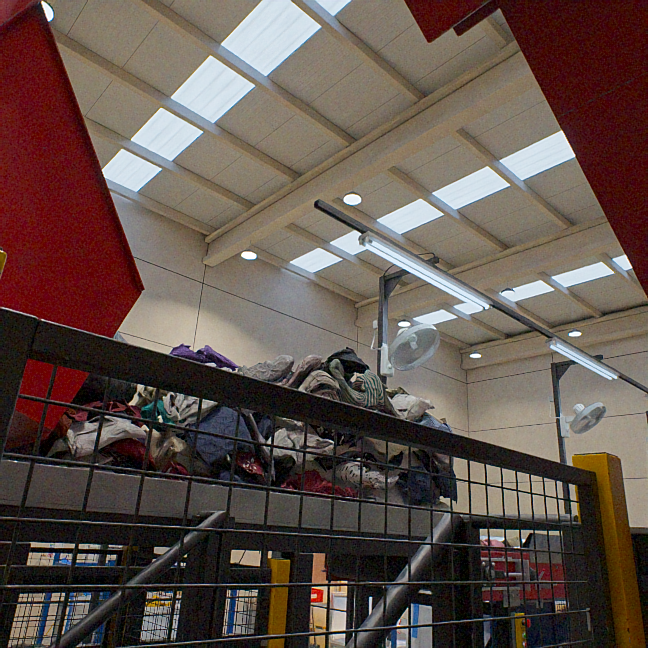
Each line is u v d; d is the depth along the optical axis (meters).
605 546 0.881
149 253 14.196
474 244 15.494
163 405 2.163
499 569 2.887
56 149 1.878
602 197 0.803
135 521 0.412
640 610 0.869
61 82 1.947
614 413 18.305
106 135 11.744
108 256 1.917
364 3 8.745
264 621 1.872
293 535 0.503
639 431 17.596
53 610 10.912
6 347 0.355
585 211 13.705
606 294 17.987
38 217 1.784
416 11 0.689
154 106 11.137
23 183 1.776
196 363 0.448
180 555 0.429
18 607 10.530
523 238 15.051
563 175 12.448
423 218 14.488
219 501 1.875
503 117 10.882
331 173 11.989
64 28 9.504
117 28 9.443
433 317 20.732
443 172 12.587
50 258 1.780
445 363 22.176
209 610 1.534
